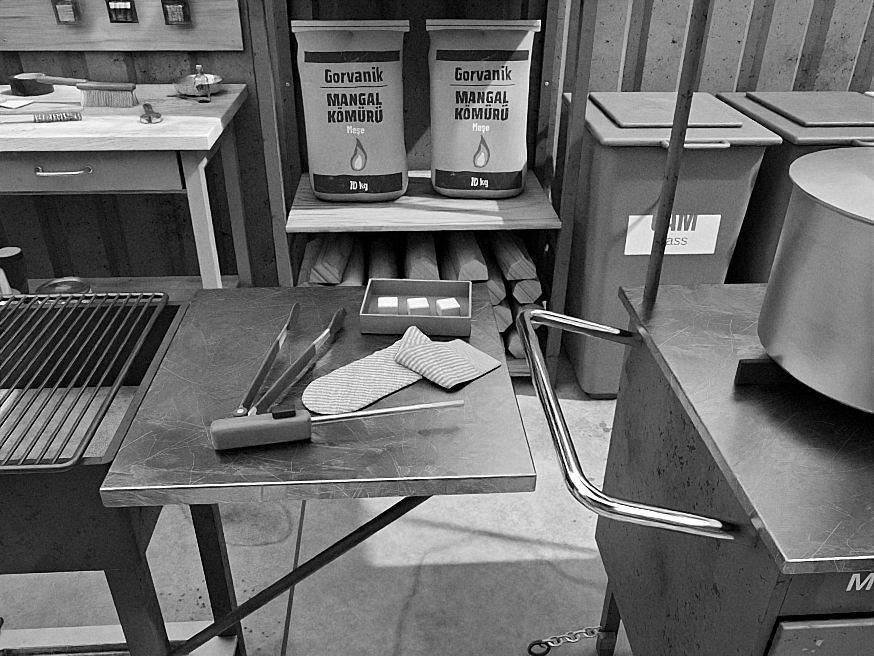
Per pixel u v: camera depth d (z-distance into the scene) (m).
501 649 1.593
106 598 1.699
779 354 0.924
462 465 0.760
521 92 2.164
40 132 1.832
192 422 0.818
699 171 1.973
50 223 2.589
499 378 0.901
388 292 1.078
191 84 2.253
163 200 2.572
